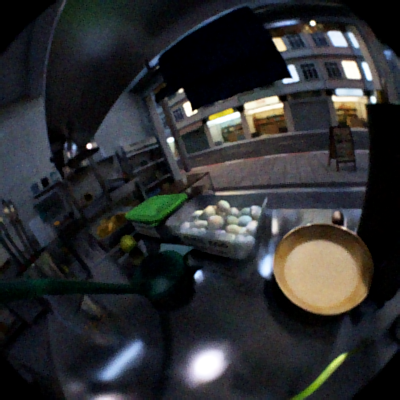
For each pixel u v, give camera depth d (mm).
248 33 107
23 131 879
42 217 453
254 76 176
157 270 181
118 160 2426
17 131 777
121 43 134
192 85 232
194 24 137
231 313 138
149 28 121
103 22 61
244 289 163
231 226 224
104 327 143
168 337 126
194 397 51
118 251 350
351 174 1553
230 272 196
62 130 326
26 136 953
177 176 3351
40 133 1163
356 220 156
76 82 170
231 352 94
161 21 110
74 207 611
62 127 309
